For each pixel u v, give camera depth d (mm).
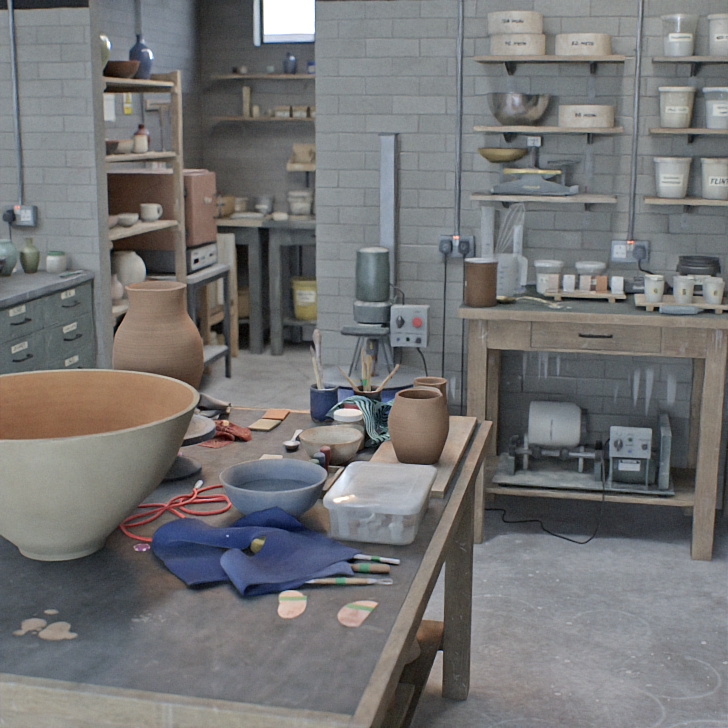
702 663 3309
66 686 1603
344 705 1560
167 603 1886
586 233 4512
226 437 2824
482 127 4263
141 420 2282
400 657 1723
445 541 2179
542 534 4348
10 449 1827
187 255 6255
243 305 7725
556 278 4246
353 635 1773
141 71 5741
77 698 1590
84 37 4777
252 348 7595
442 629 3084
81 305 4881
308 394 6531
